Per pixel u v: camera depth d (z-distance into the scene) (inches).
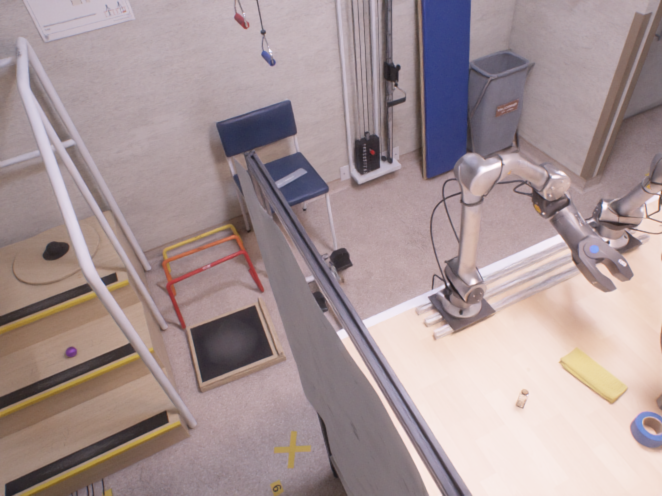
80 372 77.15
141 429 75.80
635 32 86.87
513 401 46.16
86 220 94.29
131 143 91.30
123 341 80.63
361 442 28.08
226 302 99.71
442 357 50.13
